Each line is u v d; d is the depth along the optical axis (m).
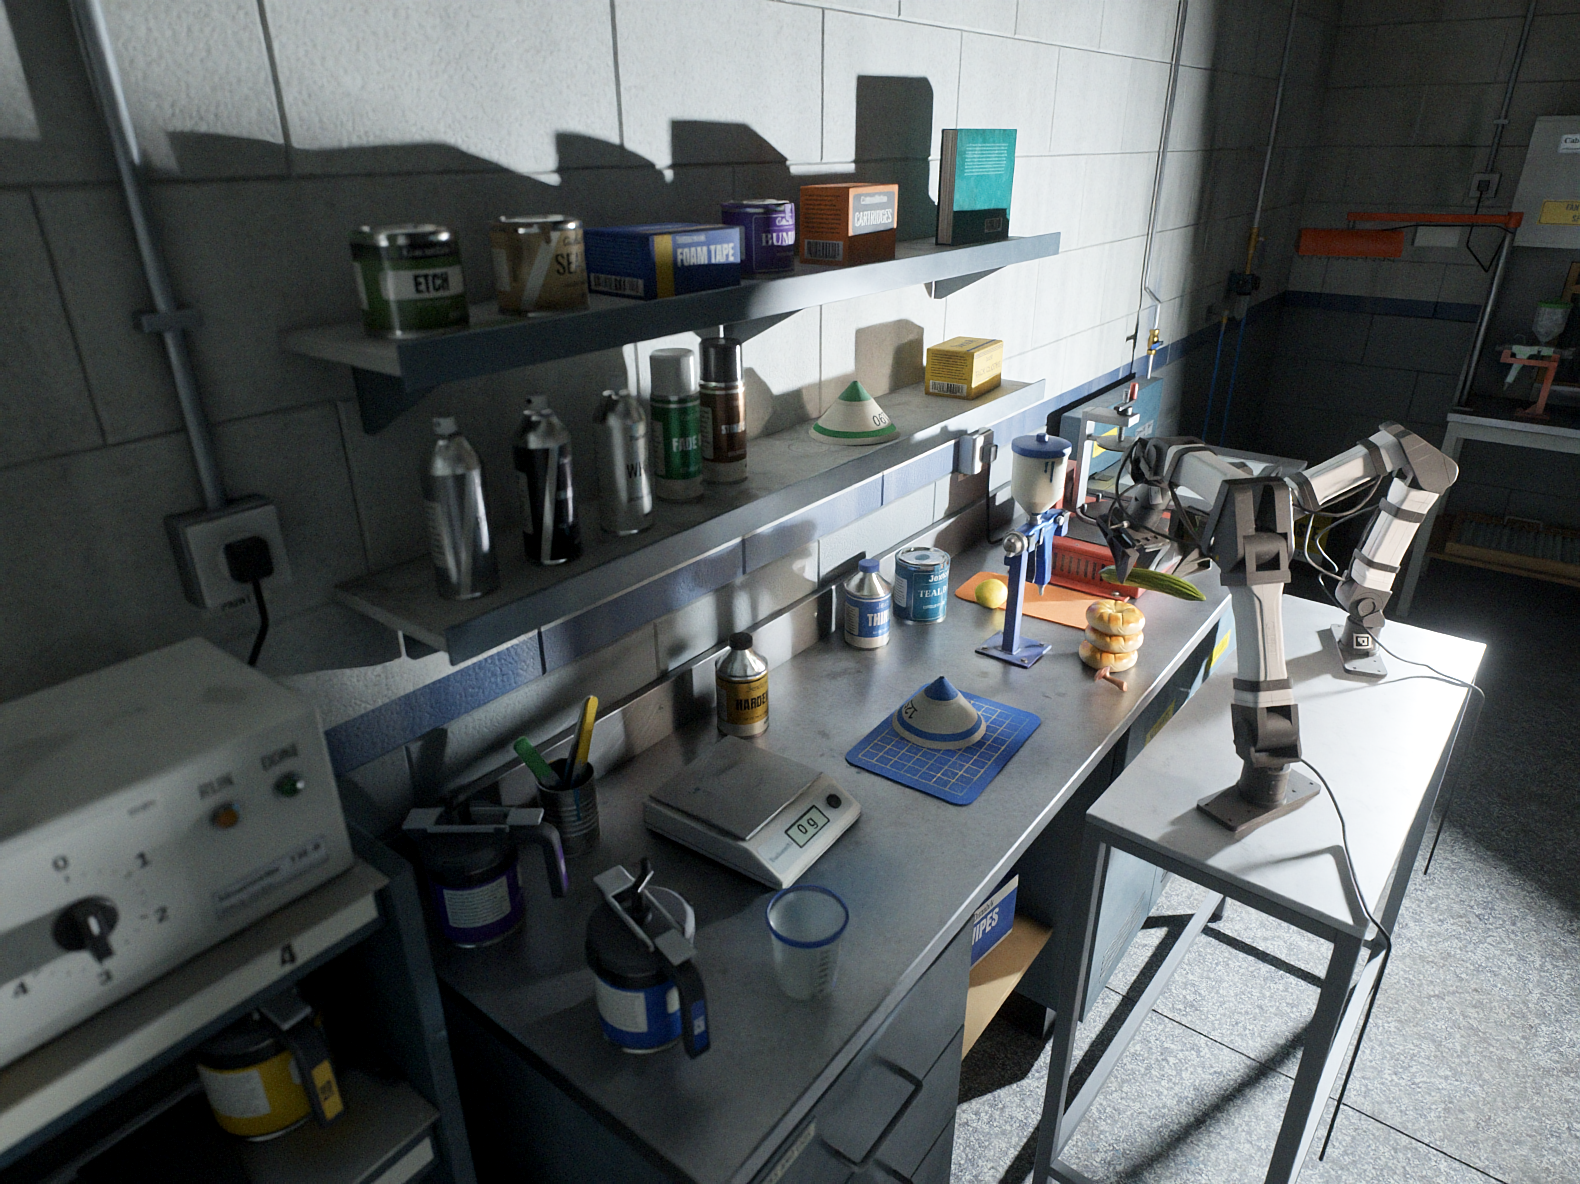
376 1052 0.985
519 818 1.168
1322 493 1.744
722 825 1.307
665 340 1.418
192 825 0.711
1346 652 1.863
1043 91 2.135
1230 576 1.436
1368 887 1.293
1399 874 2.132
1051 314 2.457
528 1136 1.159
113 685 0.796
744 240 1.313
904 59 1.705
